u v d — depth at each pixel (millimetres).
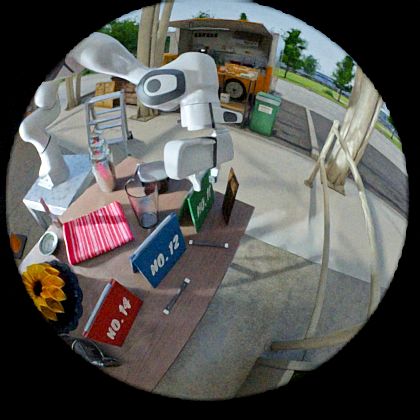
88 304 342
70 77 2854
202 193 537
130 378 222
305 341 522
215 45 3700
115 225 521
